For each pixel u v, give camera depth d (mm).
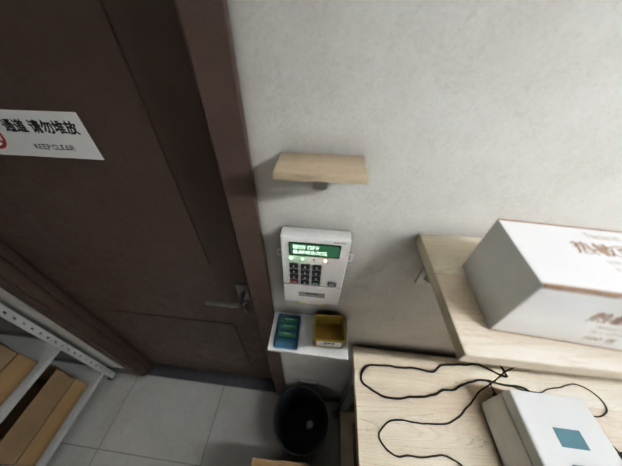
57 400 1256
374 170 402
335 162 366
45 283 942
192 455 1295
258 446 1322
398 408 720
